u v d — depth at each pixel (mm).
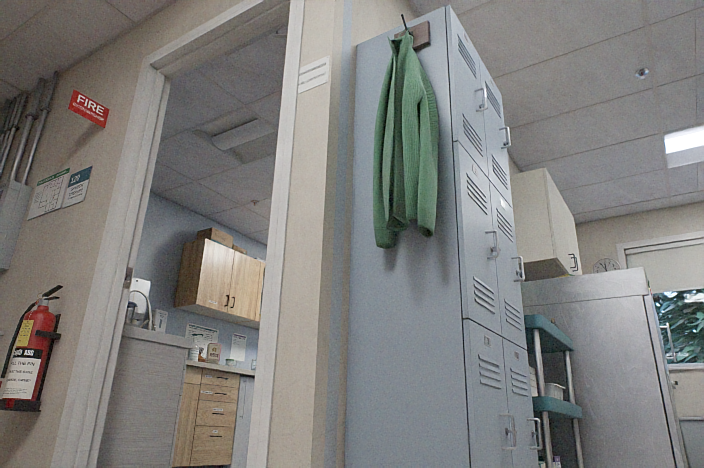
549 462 1776
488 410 1399
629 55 2982
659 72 3108
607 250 5036
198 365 4193
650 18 2717
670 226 4799
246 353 5556
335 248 1626
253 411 1483
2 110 3520
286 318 1547
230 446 4370
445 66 1737
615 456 2258
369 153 1798
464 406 1323
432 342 1431
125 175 2368
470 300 1437
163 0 2701
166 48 2554
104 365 2101
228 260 5134
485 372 1431
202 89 3394
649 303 2382
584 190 4594
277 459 1397
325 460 1390
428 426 1358
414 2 2663
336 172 1717
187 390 4099
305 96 1846
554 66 3087
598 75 3151
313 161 1710
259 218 5414
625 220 5036
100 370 2083
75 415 1982
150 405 2442
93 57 3072
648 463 2185
